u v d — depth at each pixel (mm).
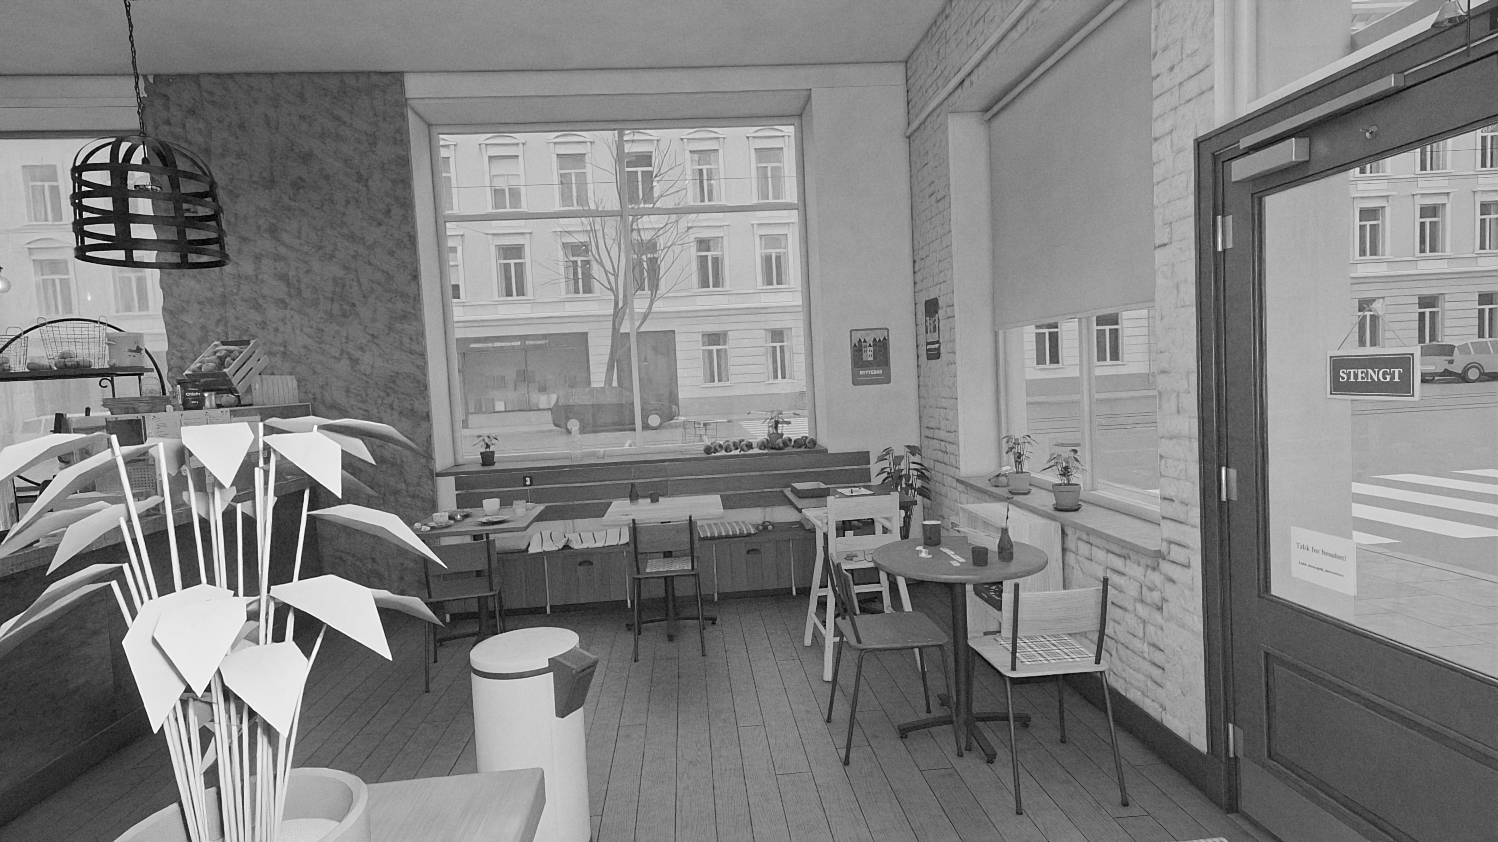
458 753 3325
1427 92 1837
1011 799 2759
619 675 4090
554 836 2470
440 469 5722
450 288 6046
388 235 5464
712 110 5915
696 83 5587
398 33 4847
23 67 5142
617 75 5542
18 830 2957
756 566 5320
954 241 4943
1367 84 1962
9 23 4561
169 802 3080
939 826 2620
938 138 5088
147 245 4041
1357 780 2145
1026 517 3805
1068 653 2852
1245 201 2413
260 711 275
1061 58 3961
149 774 3323
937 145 5113
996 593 3986
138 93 4281
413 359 5508
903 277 5769
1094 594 2693
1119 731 3216
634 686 3933
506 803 546
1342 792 2197
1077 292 3907
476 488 5553
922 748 3149
